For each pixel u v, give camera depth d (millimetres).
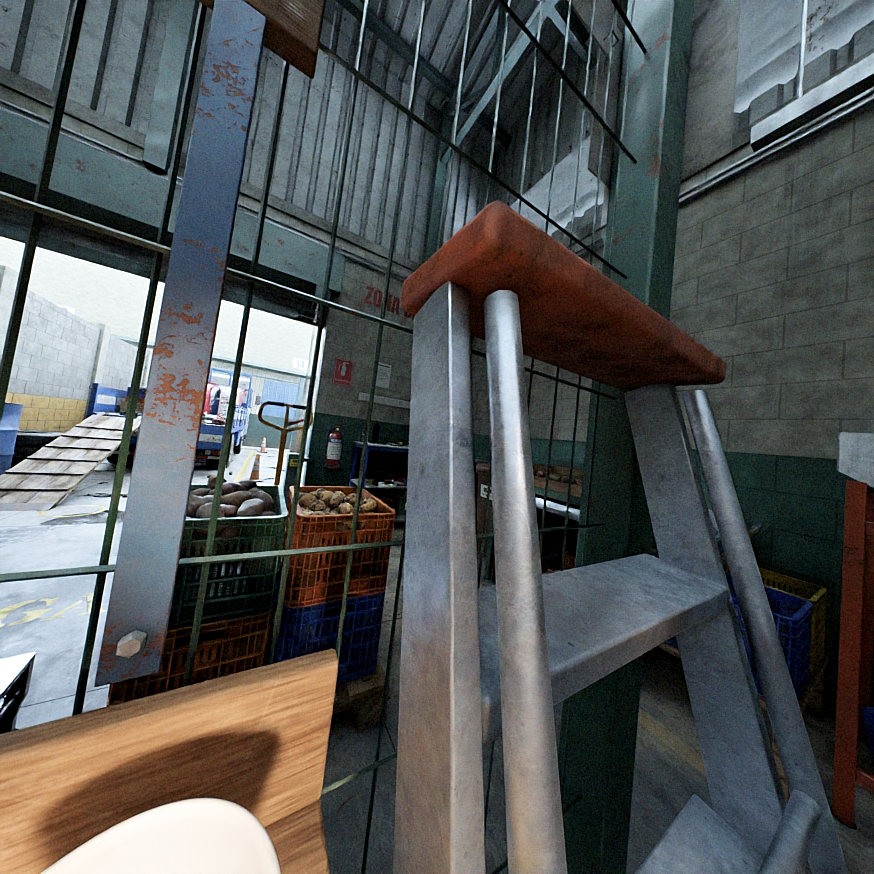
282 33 177
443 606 143
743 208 1824
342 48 3310
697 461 1856
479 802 124
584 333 247
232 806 102
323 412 3173
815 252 1548
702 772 1013
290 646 946
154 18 2527
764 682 265
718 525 305
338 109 3298
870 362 1360
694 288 1990
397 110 3696
